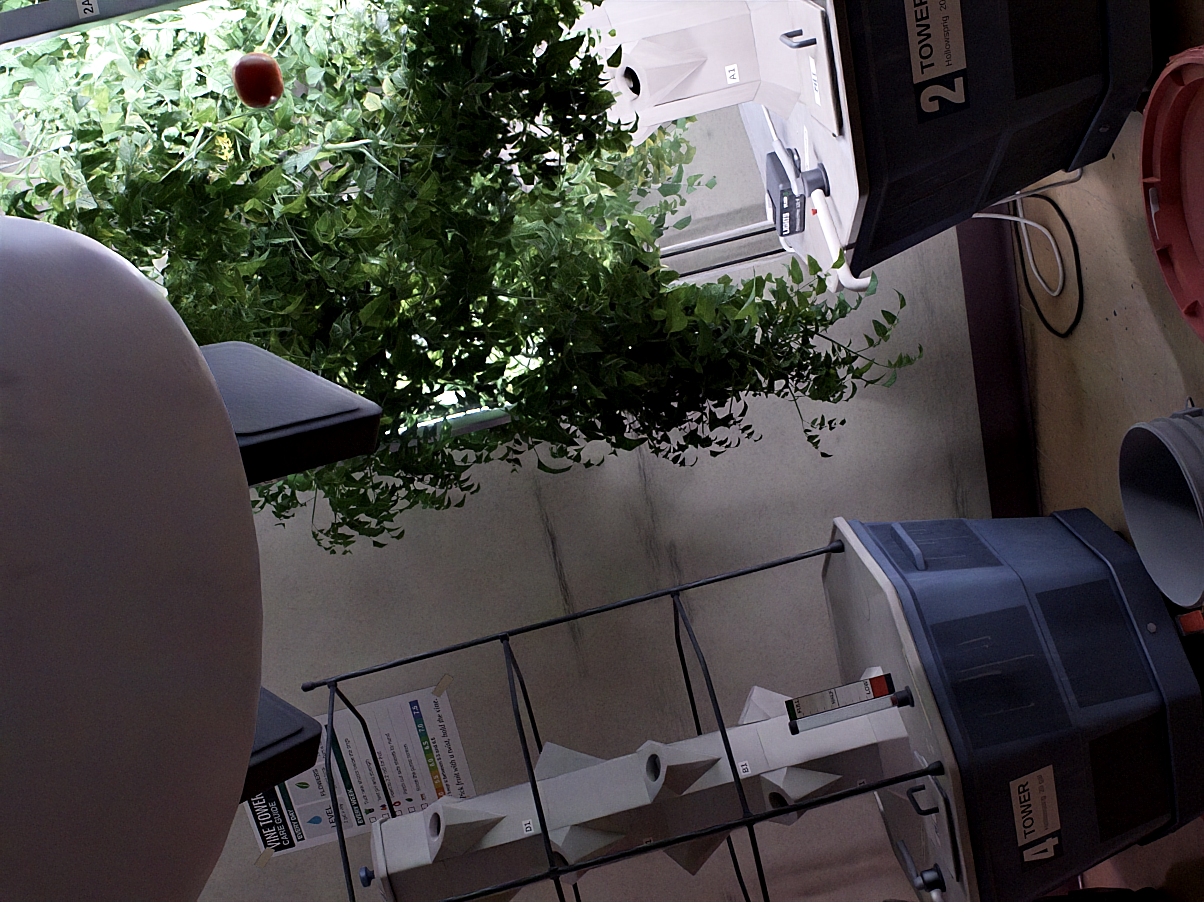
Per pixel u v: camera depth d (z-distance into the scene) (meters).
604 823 2.510
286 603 2.966
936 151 1.935
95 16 1.668
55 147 1.798
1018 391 3.022
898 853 2.867
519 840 2.499
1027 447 3.072
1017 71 1.935
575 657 3.106
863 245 2.076
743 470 3.003
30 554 0.099
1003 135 1.973
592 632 3.090
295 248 1.841
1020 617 2.376
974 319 2.950
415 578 2.986
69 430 0.103
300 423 0.137
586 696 3.145
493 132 1.650
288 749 0.153
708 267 2.683
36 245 0.111
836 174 2.009
